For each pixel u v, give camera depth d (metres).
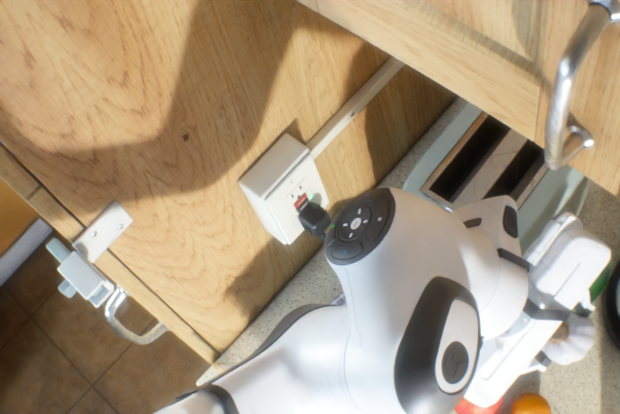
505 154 0.861
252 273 0.964
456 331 0.563
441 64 0.543
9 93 0.520
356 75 0.878
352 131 0.949
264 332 1.028
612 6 0.356
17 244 2.182
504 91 0.508
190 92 0.676
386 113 0.991
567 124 0.480
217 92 0.705
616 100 0.420
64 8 0.515
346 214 0.601
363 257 0.564
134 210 0.711
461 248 0.597
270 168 0.814
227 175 0.796
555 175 0.838
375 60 0.891
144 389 1.991
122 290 0.827
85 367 2.052
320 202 0.895
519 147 0.862
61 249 0.681
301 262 1.054
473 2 0.455
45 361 2.083
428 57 0.549
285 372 0.619
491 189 0.853
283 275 1.035
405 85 0.987
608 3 0.357
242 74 0.718
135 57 0.598
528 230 0.818
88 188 0.644
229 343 1.030
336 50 0.816
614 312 0.928
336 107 0.886
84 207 0.654
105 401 1.996
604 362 0.916
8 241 2.163
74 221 0.656
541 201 0.828
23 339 2.128
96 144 0.621
